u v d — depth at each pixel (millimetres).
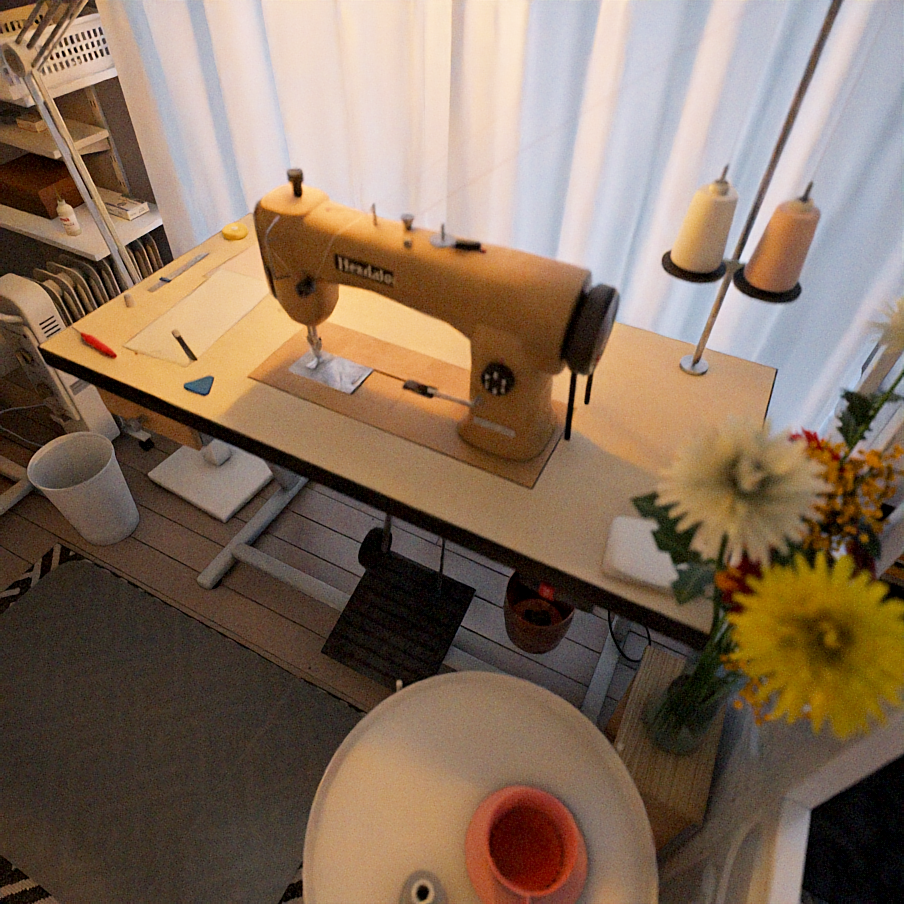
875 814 1264
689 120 911
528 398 803
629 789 835
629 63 893
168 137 1454
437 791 837
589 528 794
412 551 1670
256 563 1554
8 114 1545
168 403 935
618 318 1247
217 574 1564
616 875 777
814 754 663
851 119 831
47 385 1624
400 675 1376
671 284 1060
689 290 1131
